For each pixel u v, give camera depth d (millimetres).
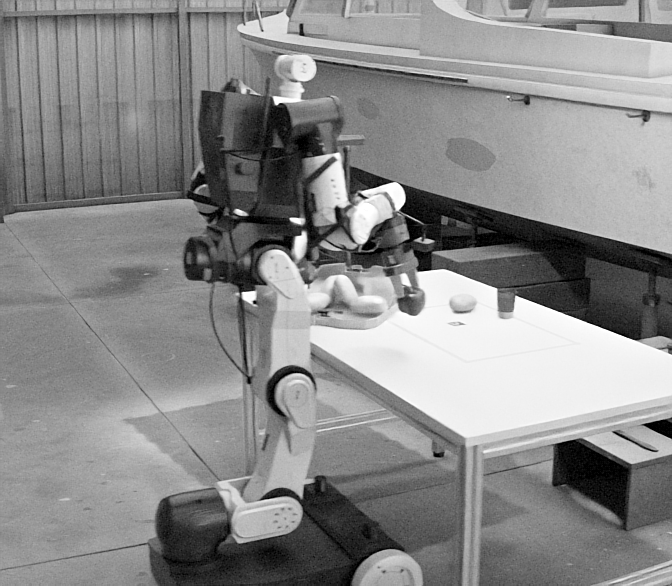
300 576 2725
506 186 4540
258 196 2594
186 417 4383
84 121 9985
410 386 2542
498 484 3681
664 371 2620
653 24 6330
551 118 4137
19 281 6933
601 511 3443
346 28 6002
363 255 7637
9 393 4686
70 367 5067
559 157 4155
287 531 2839
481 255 4644
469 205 5056
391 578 2788
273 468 2822
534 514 3437
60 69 9782
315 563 2789
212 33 10352
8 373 4975
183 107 10242
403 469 3829
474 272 4572
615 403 2396
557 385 2531
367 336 2974
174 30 10164
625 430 3488
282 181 2595
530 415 2331
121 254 7780
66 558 3162
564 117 4066
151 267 7316
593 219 4059
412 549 3214
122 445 4075
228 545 2894
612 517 3395
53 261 7563
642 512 3305
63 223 9176
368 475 3780
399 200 2719
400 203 2720
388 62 5137
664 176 3661
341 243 2518
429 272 3777
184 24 10067
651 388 2493
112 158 10207
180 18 10037
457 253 4692
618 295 6375
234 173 2552
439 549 3211
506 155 4476
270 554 2841
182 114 10253
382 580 2777
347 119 5823
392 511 3483
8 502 3548
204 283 6813
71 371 5005
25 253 7872
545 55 4177
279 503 2809
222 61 10469
